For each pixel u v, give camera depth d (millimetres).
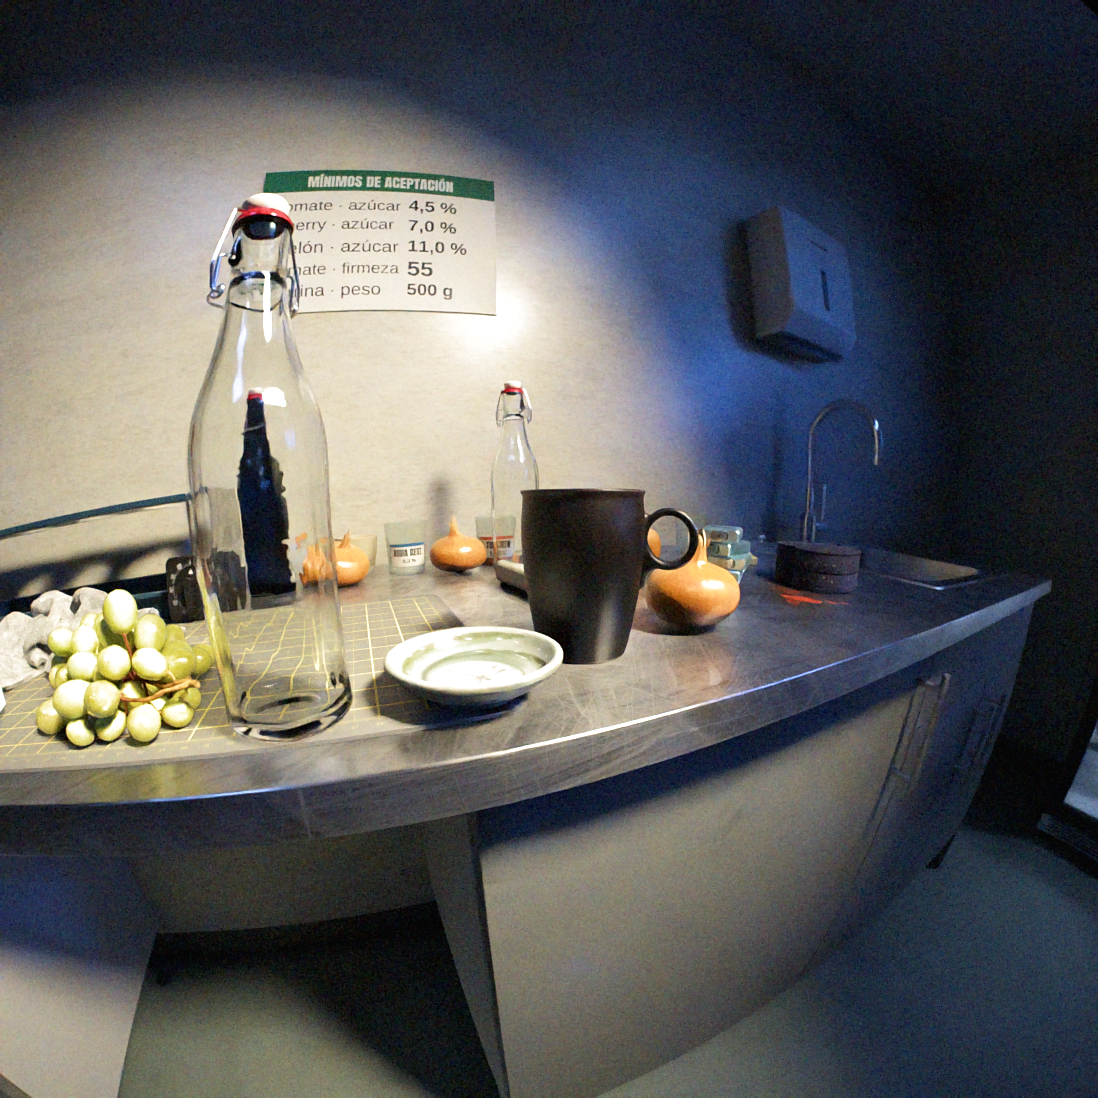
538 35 506
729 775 319
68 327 439
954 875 875
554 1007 339
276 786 164
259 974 789
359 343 640
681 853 326
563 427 798
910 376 1159
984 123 493
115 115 307
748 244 803
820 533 1121
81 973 415
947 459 1369
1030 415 1044
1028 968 496
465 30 463
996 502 1291
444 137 558
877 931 799
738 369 896
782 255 731
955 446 1385
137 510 477
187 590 396
